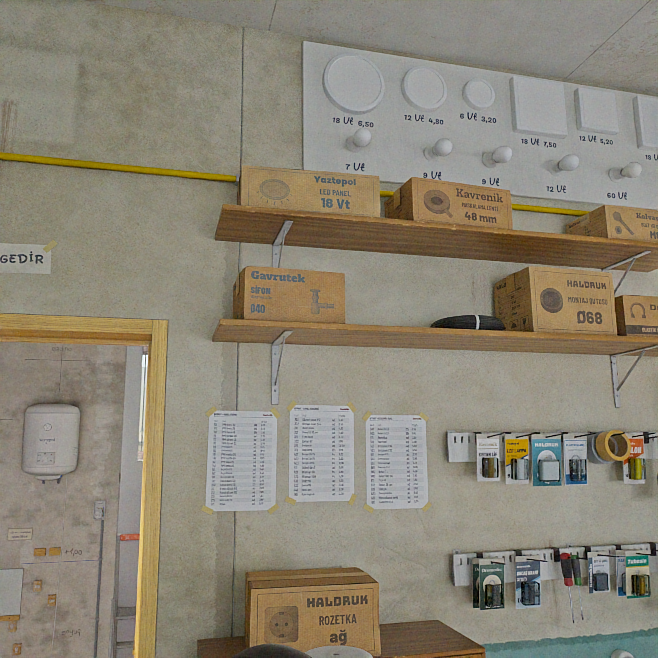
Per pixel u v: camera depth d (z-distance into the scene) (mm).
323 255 2102
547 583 2086
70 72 1999
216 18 2145
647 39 2279
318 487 1951
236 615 1822
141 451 5174
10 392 4571
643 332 2086
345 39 2261
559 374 2248
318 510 1939
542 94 2403
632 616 2142
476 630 1995
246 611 1750
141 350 4927
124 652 4493
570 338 1971
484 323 1918
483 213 2008
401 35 2243
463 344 2050
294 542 1902
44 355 4677
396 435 2047
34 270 1858
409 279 2167
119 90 2030
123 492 4657
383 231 1949
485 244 2082
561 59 2390
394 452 2035
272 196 1837
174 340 1925
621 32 2239
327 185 1877
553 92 2419
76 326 1859
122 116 2016
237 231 1935
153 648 1751
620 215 2141
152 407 1871
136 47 2072
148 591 1775
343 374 2042
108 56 2042
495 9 2116
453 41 2278
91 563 4496
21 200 1887
